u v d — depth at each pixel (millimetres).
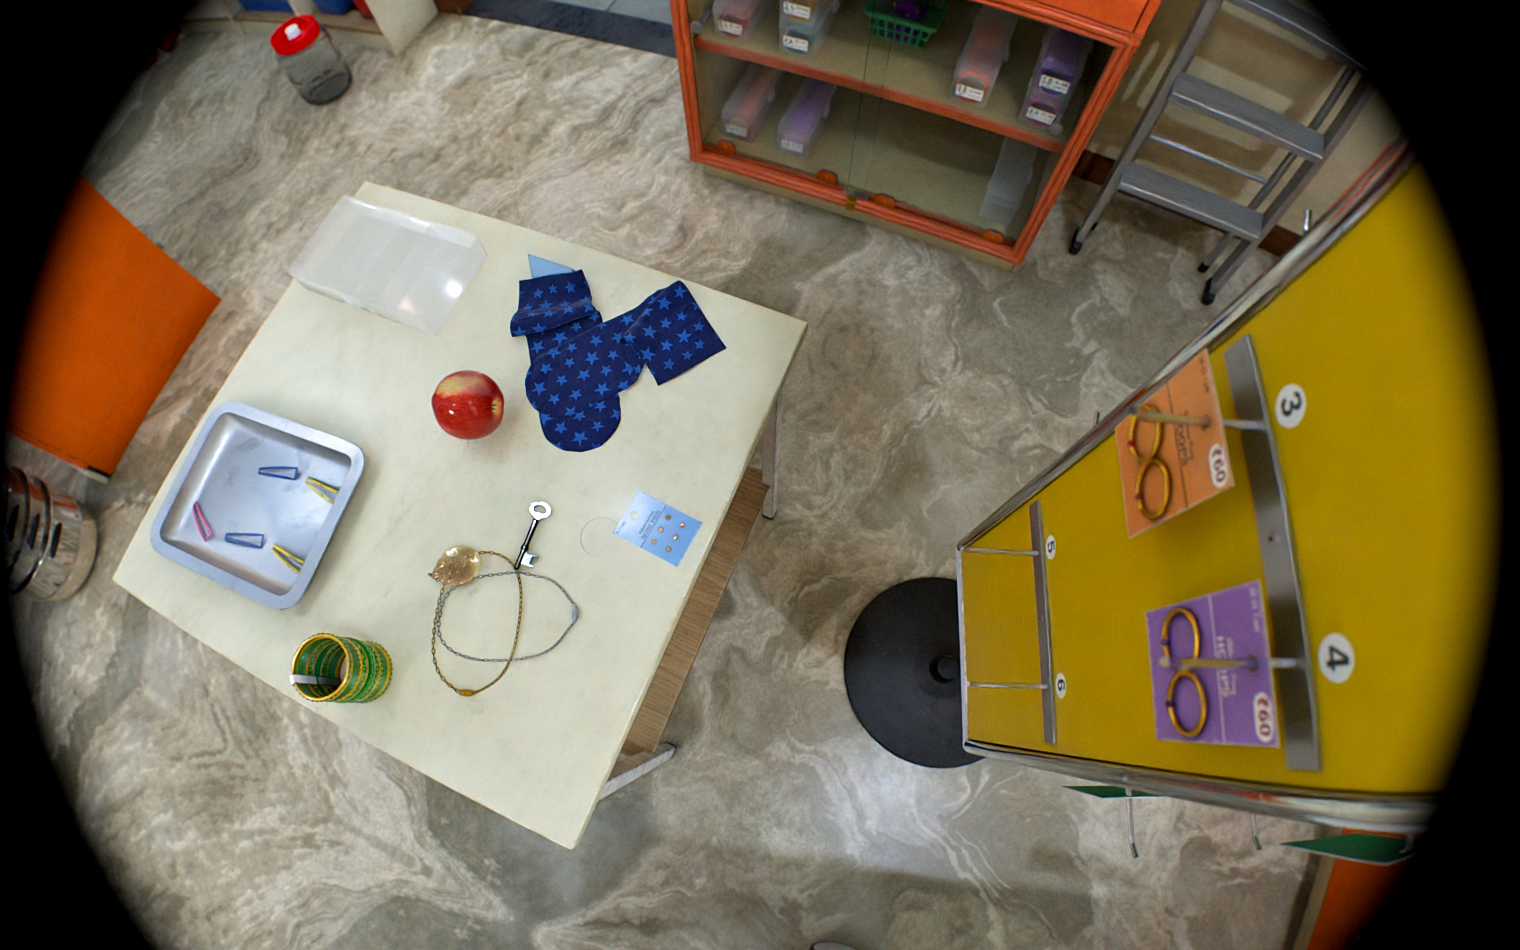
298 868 1266
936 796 1298
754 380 741
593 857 1275
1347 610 240
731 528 1229
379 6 1822
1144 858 1246
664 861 1271
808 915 1235
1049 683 532
